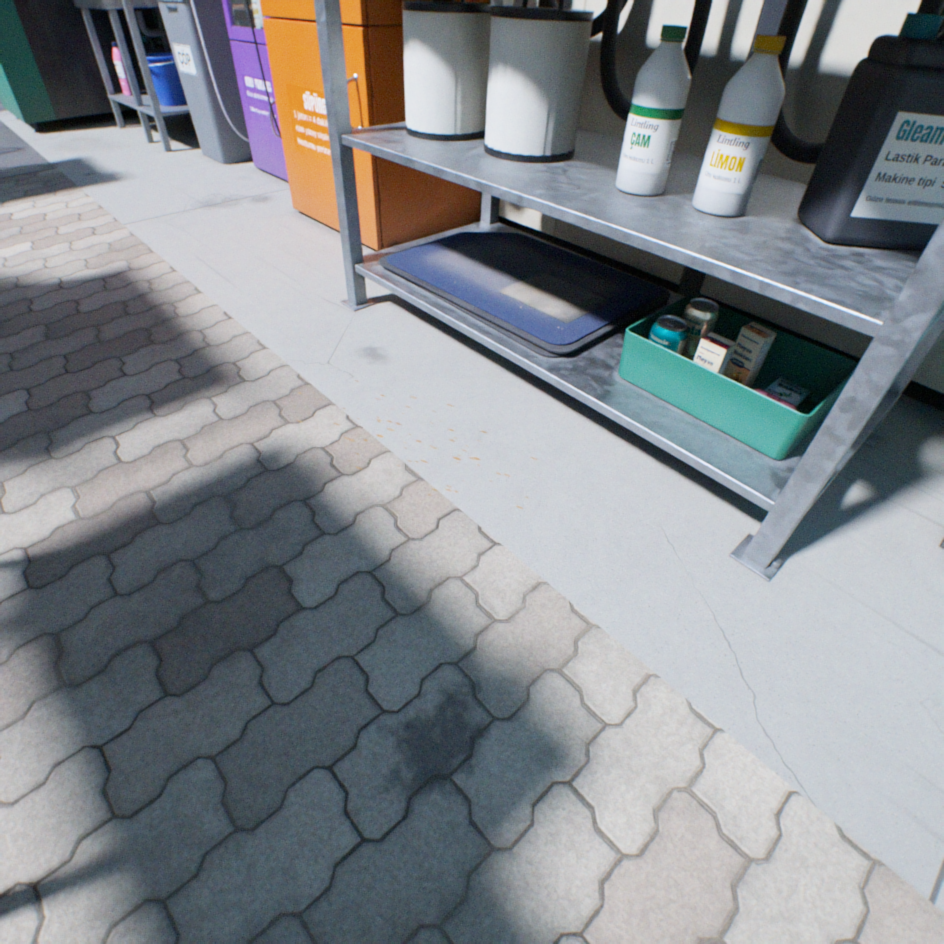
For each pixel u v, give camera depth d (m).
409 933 0.512
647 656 0.738
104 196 2.143
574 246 1.842
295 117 1.725
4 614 0.751
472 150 1.099
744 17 1.098
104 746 0.628
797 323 1.304
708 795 0.610
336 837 0.571
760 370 1.042
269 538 0.871
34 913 0.507
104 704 0.665
